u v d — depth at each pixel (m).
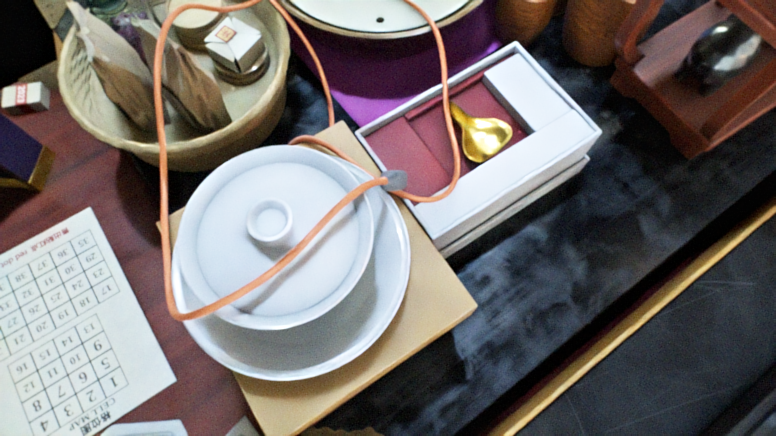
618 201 0.429
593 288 0.400
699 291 0.354
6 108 0.553
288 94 0.473
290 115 0.464
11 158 0.487
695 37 0.449
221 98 0.393
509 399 0.438
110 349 0.466
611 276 0.404
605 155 0.446
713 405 0.325
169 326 0.476
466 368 0.378
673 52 0.443
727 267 0.360
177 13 0.338
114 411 0.445
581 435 0.319
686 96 0.425
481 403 0.369
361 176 0.305
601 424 0.322
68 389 0.453
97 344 0.467
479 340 0.386
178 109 0.400
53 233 0.509
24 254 0.501
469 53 0.488
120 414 0.444
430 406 0.368
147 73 0.405
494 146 0.392
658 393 0.328
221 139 0.393
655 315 0.348
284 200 0.250
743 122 0.416
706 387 0.330
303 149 0.264
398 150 0.384
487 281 0.403
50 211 0.522
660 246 0.413
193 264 0.246
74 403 0.448
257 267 0.238
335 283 0.243
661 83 0.431
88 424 0.442
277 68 0.412
